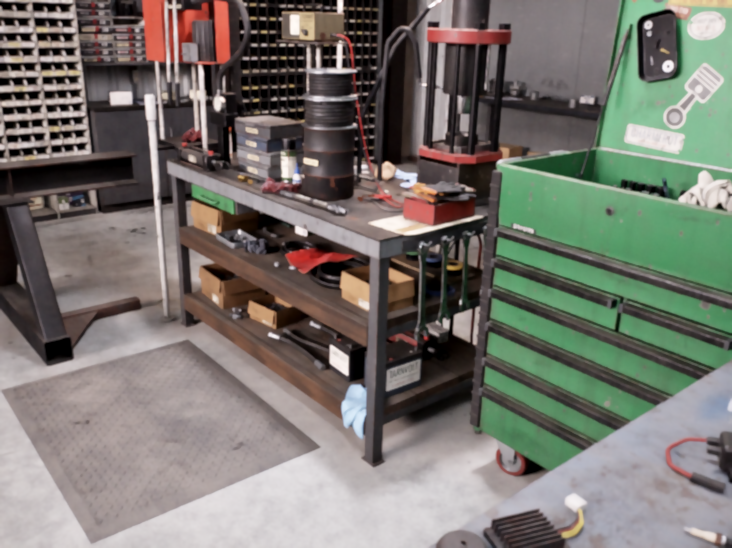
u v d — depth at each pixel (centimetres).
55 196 553.8
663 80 236.8
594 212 199.0
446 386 287.0
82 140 554.6
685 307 183.8
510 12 676.8
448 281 288.0
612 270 195.0
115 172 373.0
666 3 232.4
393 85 771.3
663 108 238.1
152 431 278.4
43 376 319.5
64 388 308.3
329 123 266.6
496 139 275.0
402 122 795.4
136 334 363.7
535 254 218.6
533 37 662.4
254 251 316.2
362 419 259.1
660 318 187.0
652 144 242.7
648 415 132.1
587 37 619.1
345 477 254.9
